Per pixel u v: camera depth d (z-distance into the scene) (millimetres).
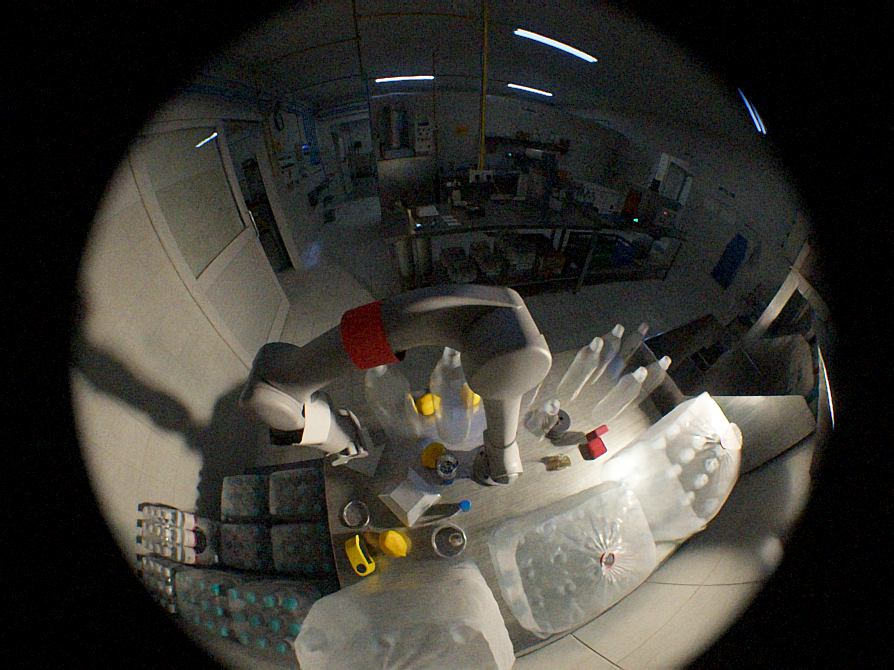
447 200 3011
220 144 798
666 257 3300
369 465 536
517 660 197
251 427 1286
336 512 453
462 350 183
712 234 2160
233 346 1210
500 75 2495
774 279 1246
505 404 218
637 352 731
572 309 2178
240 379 1284
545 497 483
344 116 3441
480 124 1381
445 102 2303
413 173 2570
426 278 2097
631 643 118
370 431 597
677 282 2826
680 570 211
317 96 2546
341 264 2803
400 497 455
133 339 414
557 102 3804
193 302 862
